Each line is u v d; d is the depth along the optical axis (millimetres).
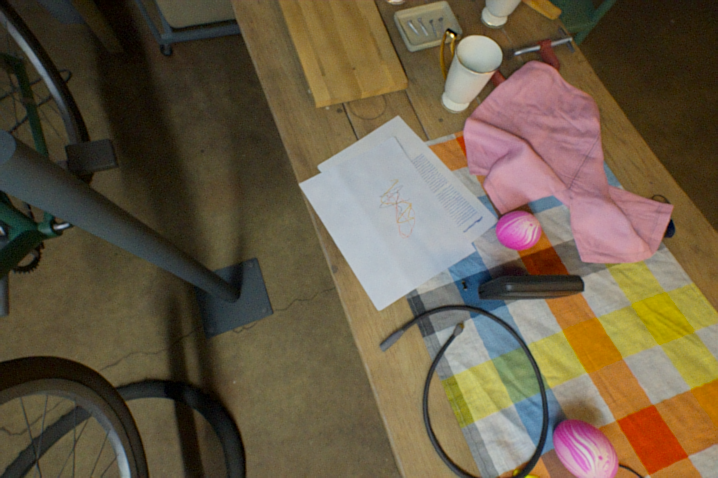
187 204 1481
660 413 598
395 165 700
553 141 751
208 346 1311
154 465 1190
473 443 552
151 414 1231
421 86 774
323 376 1315
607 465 498
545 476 550
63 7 1632
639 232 701
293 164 681
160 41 1632
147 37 1730
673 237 708
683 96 1940
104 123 1563
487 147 734
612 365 614
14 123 1522
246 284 1388
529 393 585
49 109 1558
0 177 419
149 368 1273
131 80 1646
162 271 1383
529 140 745
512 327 617
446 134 739
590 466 500
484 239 667
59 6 1625
